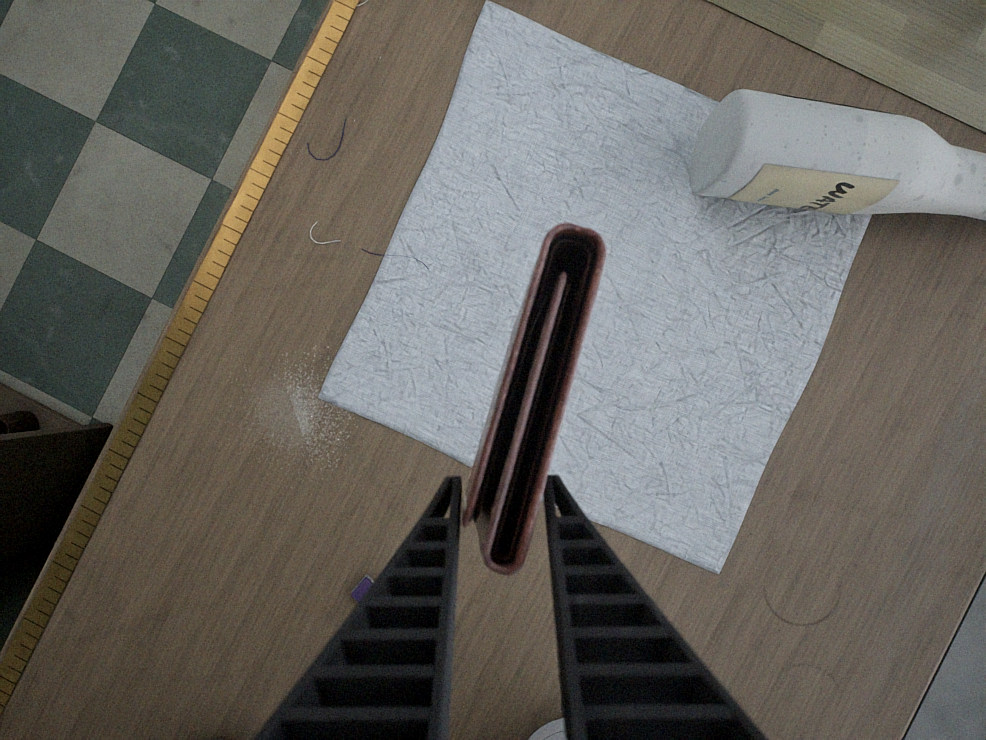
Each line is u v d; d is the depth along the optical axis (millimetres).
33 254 1415
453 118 485
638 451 477
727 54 481
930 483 471
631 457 477
